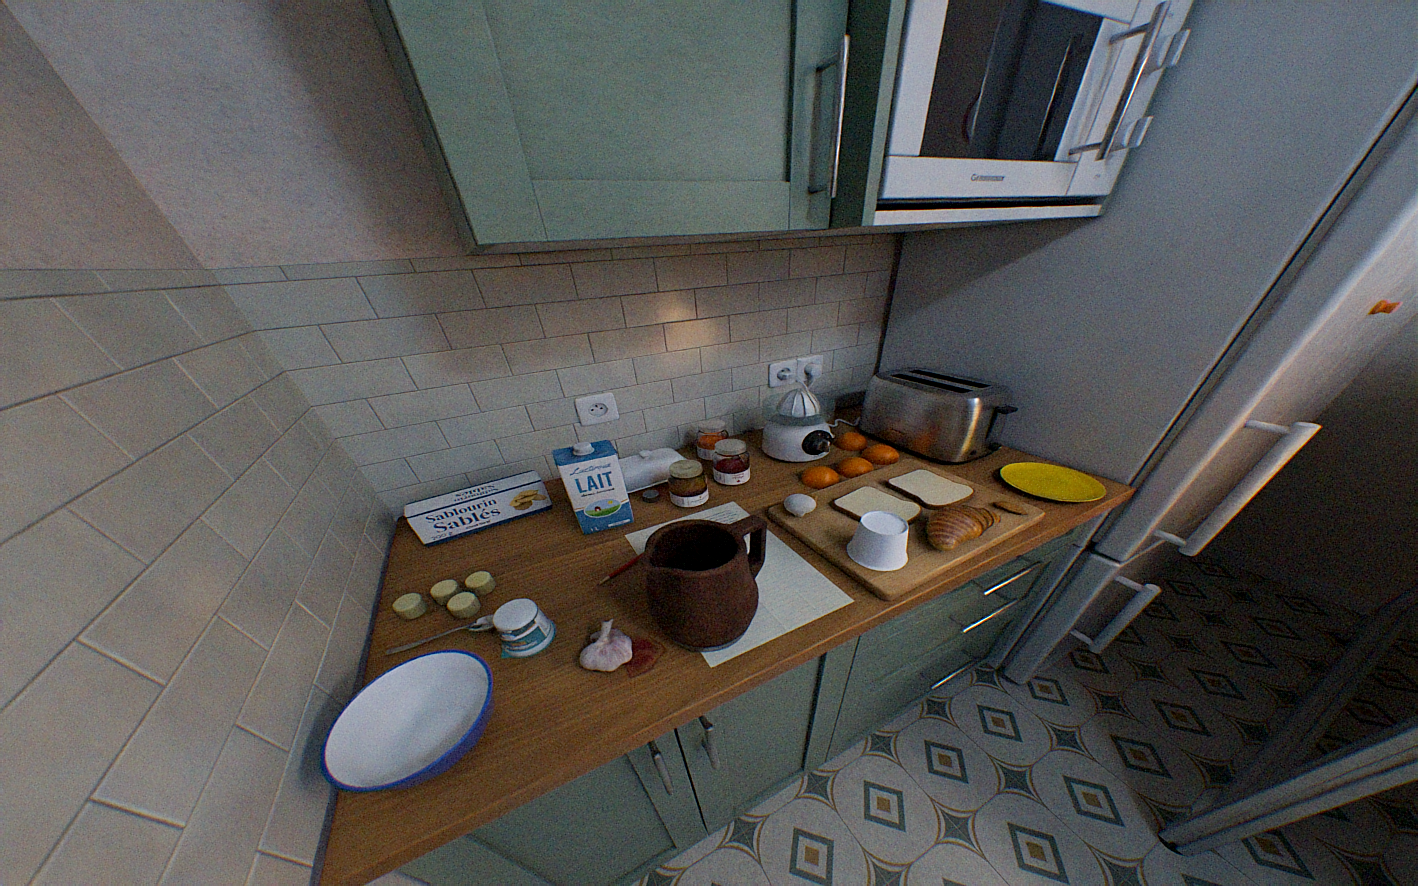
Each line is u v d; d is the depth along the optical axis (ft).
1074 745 3.369
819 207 1.630
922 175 1.548
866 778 3.243
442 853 1.398
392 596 1.985
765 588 1.891
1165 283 2.067
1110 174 1.992
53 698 0.731
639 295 2.570
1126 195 2.073
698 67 1.254
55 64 1.373
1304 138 1.612
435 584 2.044
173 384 1.293
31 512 0.809
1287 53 1.580
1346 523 4.212
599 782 1.690
